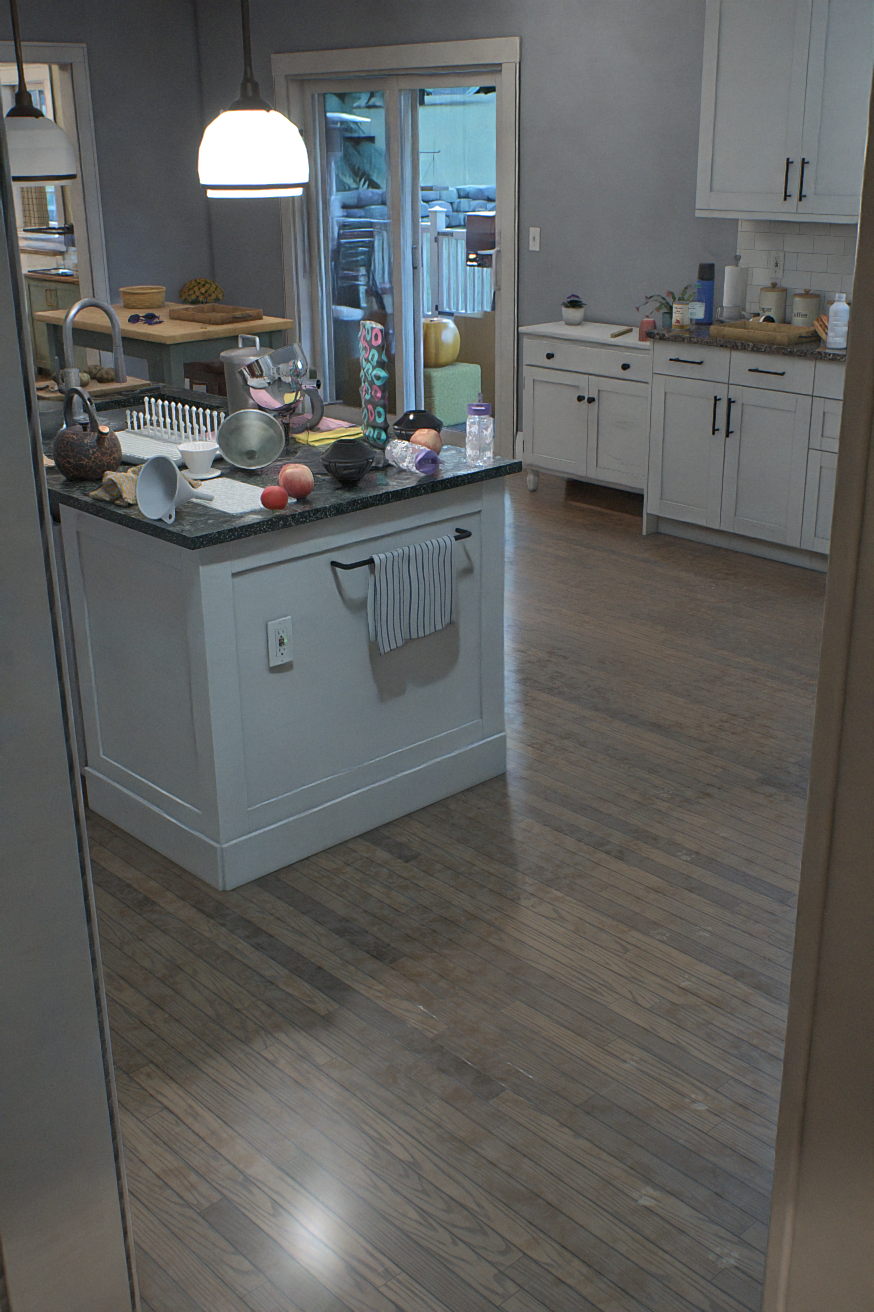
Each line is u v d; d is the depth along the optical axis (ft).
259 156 11.042
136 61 28.310
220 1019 9.753
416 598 11.706
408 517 11.745
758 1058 9.274
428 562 11.706
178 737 11.373
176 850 11.754
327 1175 8.292
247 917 11.006
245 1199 8.115
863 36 17.545
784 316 20.104
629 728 14.337
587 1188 8.164
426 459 11.835
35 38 26.802
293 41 26.932
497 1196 8.112
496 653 12.936
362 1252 7.723
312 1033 9.590
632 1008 9.814
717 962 10.337
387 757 12.305
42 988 5.049
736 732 14.211
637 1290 7.448
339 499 11.167
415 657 12.263
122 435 13.078
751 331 18.758
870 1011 1.928
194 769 11.312
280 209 28.389
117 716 12.070
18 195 36.511
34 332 34.837
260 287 29.647
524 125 23.272
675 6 20.612
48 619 4.686
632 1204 8.039
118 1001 9.969
